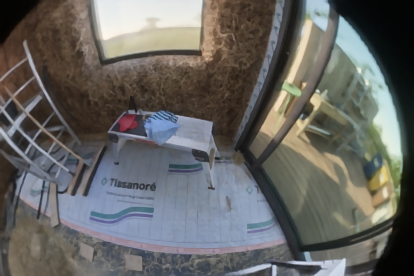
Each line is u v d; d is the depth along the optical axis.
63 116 1.193
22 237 0.543
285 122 0.713
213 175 1.278
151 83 0.945
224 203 1.128
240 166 1.326
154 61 0.846
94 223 0.992
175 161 1.360
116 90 1.015
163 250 0.914
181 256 0.892
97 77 0.861
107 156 1.394
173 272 0.817
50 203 1.007
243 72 0.826
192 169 1.312
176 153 1.413
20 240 0.502
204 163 0.952
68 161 1.357
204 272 0.815
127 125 0.907
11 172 1.105
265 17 0.343
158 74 0.872
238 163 1.324
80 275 0.684
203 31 0.671
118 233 0.968
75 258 0.771
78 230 0.932
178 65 0.839
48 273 0.470
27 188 1.077
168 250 0.915
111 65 0.876
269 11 0.274
